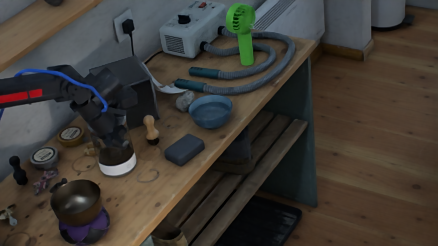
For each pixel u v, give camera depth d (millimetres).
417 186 2638
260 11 2782
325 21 3431
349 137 2945
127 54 2188
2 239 1621
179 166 1765
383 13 3583
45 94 1416
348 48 3440
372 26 3656
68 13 1701
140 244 1597
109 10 2063
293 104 2377
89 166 1813
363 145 2888
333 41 3475
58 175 1798
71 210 1595
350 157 2836
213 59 2184
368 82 3269
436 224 2460
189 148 1770
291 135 2329
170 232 1990
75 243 1554
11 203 1728
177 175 1737
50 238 1604
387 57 3430
